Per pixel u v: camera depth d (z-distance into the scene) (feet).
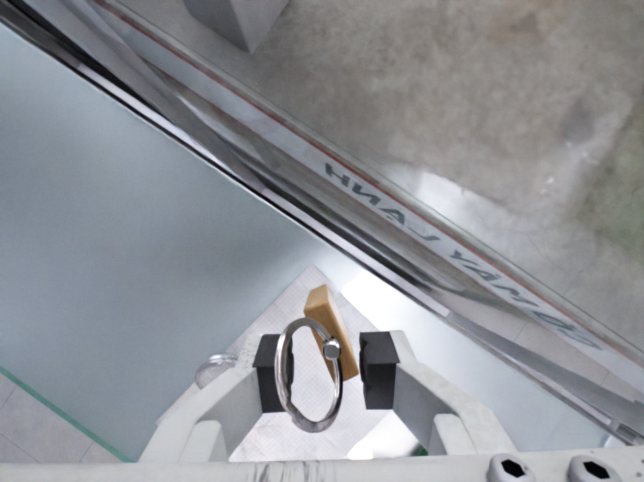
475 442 0.180
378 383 0.263
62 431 4.601
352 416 1.192
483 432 0.186
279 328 1.202
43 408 4.611
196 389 1.198
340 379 0.286
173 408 1.196
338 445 1.189
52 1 0.989
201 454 0.177
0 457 4.595
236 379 0.239
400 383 0.253
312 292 0.431
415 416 0.243
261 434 1.192
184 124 1.978
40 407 4.612
